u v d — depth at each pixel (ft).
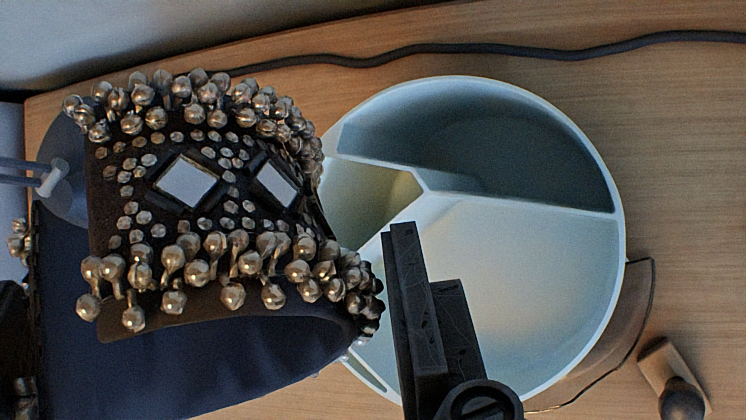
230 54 1.416
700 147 1.047
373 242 0.887
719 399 1.086
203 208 0.305
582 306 0.968
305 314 0.326
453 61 1.212
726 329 1.067
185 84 0.318
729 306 1.060
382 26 1.260
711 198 1.051
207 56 1.442
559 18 1.116
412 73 1.249
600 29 1.089
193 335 0.484
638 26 1.059
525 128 1.121
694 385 1.056
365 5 1.391
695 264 1.078
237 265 0.285
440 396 0.303
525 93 0.799
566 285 0.974
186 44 1.602
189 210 0.307
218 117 0.330
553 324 0.990
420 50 1.216
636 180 1.104
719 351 1.077
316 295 0.309
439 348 0.303
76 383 0.400
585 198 1.095
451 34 1.205
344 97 1.316
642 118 1.083
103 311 0.284
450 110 1.051
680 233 1.083
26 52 1.461
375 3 1.379
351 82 1.305
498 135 1.143
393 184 1.232
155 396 0.456
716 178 1.042
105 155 0.314
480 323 1.039
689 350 1.101
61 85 1.883
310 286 0.307
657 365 1.081
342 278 0.336
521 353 1.018
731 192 1.034
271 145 0.367
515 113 1.088
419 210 0.882
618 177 1.117
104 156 0.314
